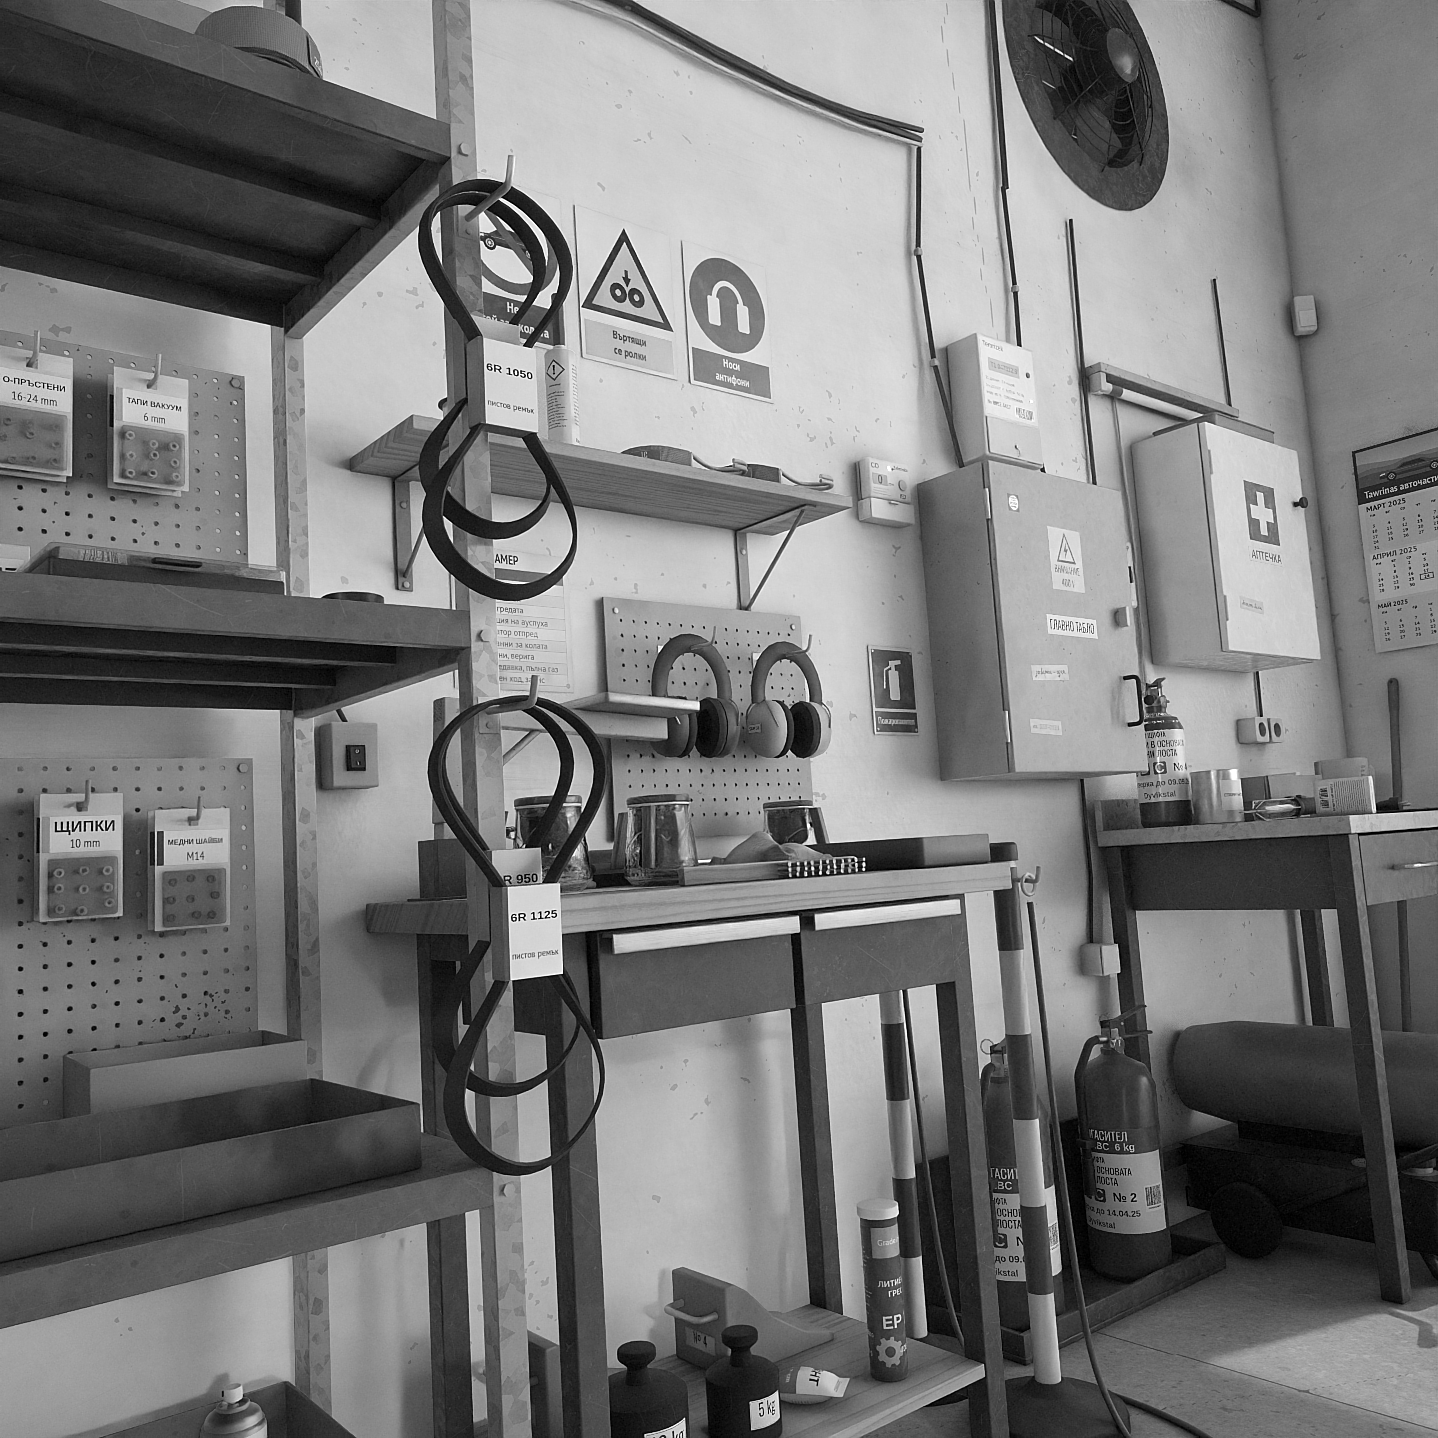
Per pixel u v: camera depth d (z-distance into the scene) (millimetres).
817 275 2491
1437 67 3525
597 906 1417
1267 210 3793
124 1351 1491
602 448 2103
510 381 1214
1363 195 3676
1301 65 3828
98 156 1298
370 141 1301
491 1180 1171
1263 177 3804
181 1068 1314
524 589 1211
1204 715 3205
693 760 2127
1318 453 3763
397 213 1389
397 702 1813
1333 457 3728
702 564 2209
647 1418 1475
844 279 2541
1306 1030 2705
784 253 2439
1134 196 3301
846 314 2531
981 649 2461
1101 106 3390
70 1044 1422
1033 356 2925
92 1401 1464
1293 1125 2679
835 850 1908
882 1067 2334
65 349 1511
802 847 1833
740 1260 2074
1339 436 3715
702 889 1514
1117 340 3165
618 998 1467
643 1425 1473
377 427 1847
